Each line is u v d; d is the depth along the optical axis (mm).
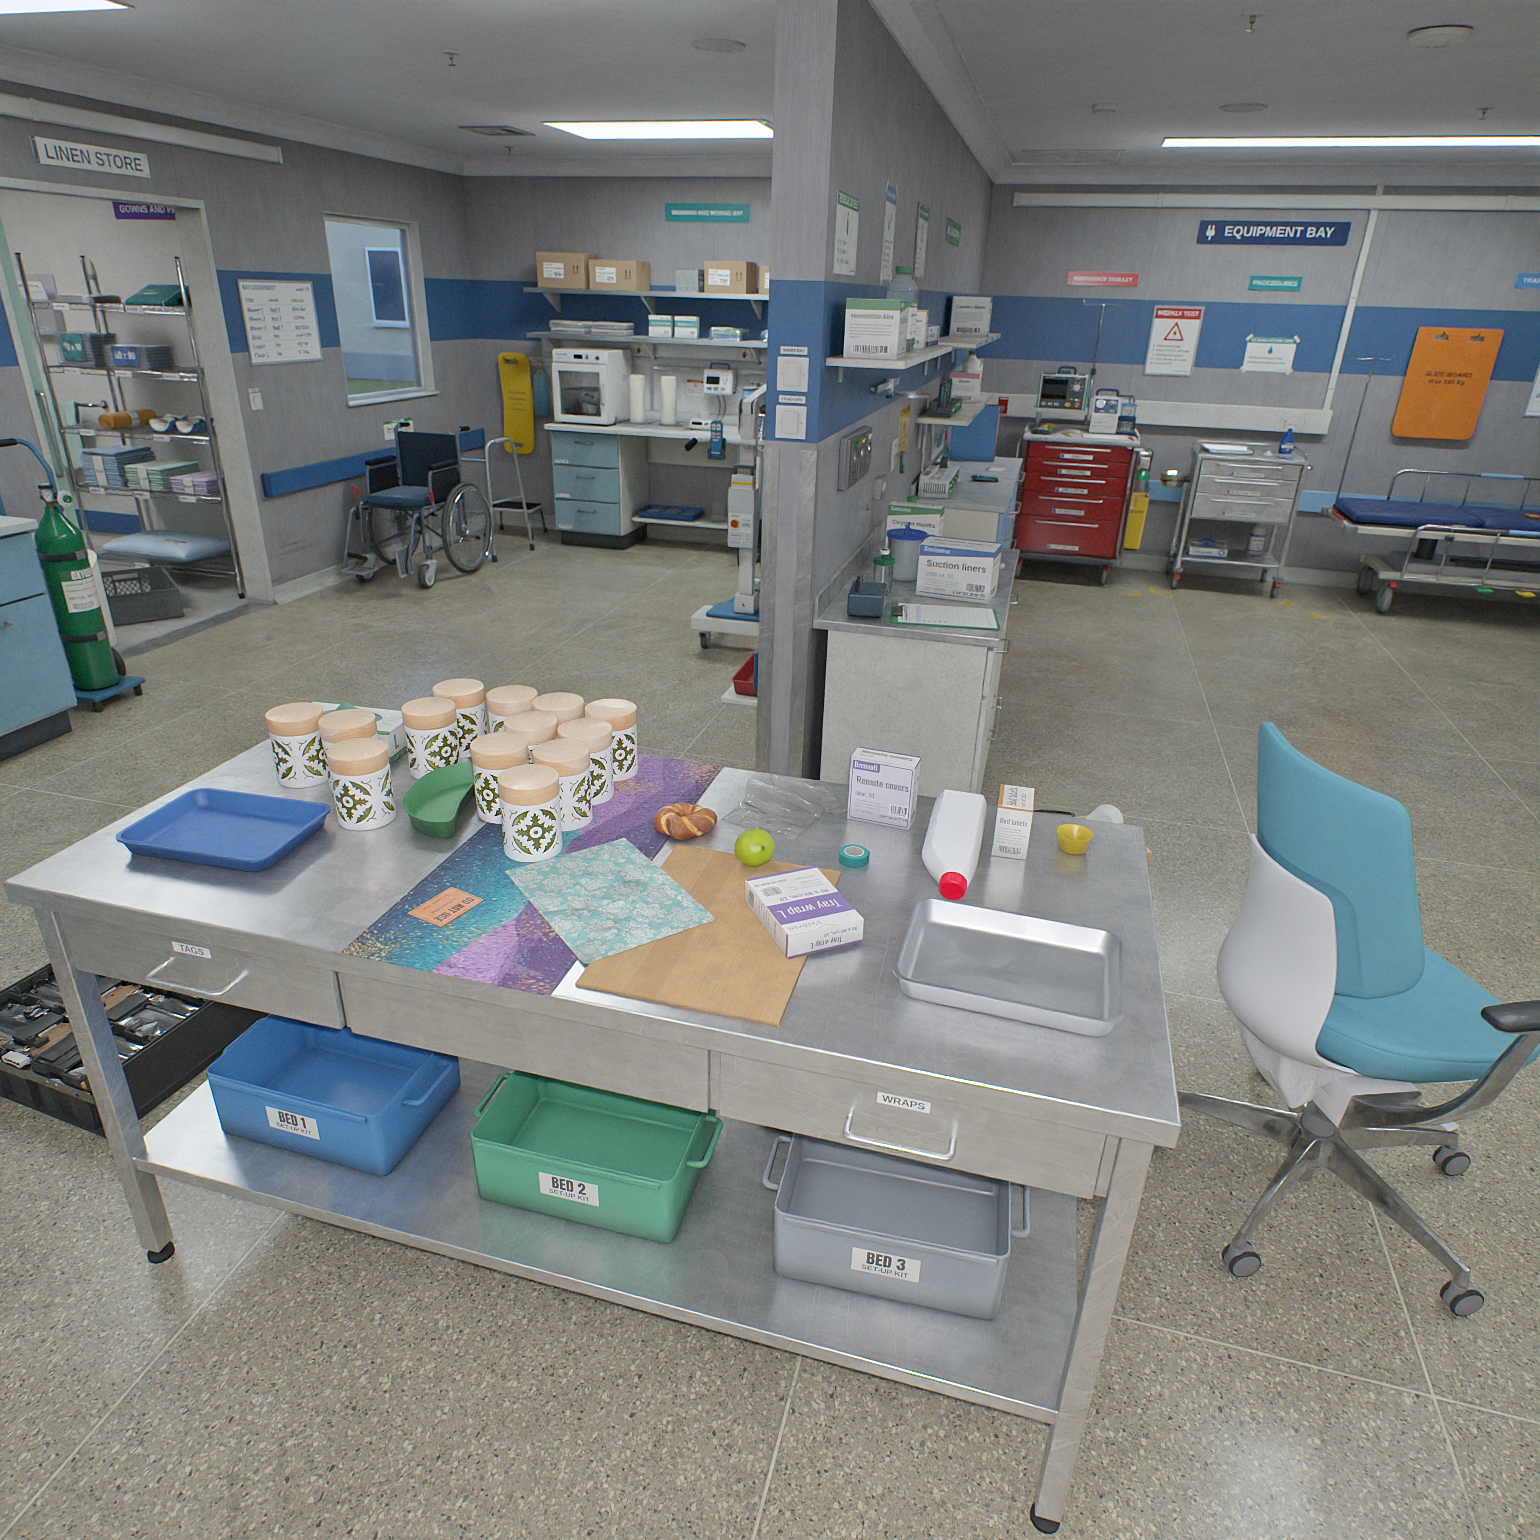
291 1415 1755
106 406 6486
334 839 1800
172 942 1618
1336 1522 1647
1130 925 1621
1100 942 1538
